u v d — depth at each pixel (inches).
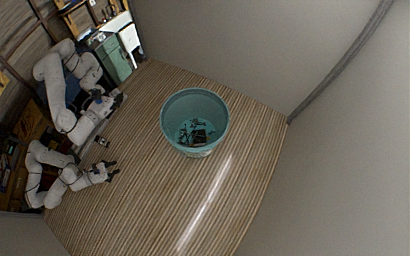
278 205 22.32
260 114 37.90
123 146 34.03
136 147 34.02
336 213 9.61
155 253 24.94
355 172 9.57
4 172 21.22
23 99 34.77
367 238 4.59
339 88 17.40
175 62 42.53
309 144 22.10
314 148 19.94
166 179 31.42
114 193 29.64
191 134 33.33
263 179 31.56
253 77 33.19
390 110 6.39
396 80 5.41
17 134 29.76
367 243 4.31
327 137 17.36
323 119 20.25
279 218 19.58
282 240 15.34
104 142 32.08
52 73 13.16
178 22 28.61
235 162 33.07
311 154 20.12
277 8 16.71
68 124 15.25
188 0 22.40
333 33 14.24
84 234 24.81
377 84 8.56
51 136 44.14
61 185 22.17
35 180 18.36
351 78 14.28
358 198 7.77
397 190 3.82
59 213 25.86
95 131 34.15
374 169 7.14
